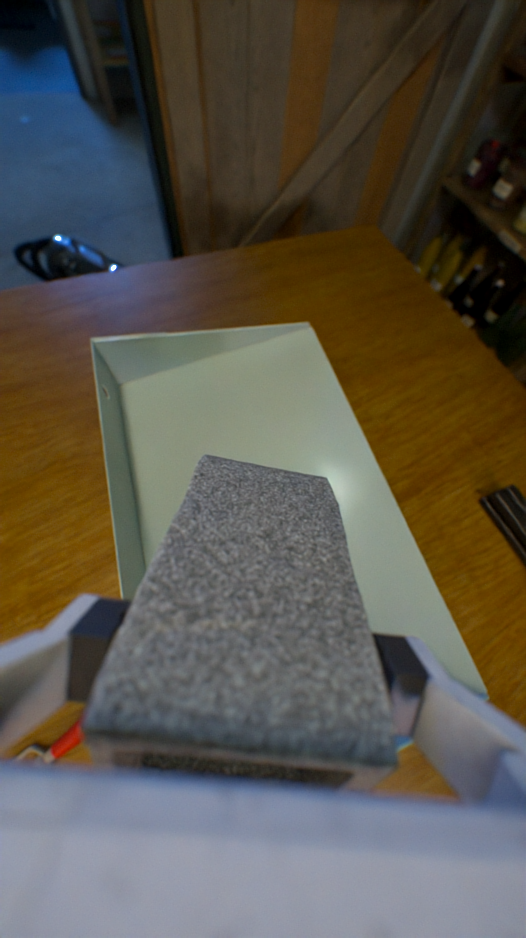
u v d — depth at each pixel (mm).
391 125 1063
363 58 894
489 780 62
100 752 62
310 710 67
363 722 67
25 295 559
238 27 767
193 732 59
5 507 407
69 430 461
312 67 873
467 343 633
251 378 333
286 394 323
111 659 66
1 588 369
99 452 452
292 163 1058
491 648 400
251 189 1083
